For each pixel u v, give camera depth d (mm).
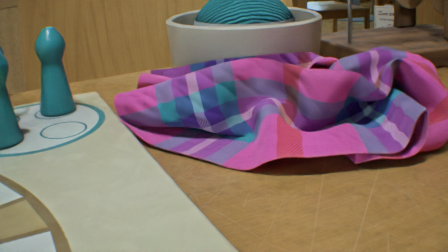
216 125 314
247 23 397
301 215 229
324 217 226
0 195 228
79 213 212
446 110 284
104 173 250
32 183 240
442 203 229
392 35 531
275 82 317
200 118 313
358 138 276
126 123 322
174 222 204
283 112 312
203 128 315
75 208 216
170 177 247
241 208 238
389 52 322
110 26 733
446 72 459
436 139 279
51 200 223
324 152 263
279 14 409
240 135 318
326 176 265
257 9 402
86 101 369
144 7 755
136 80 467
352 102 319
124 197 226
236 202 244
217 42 381
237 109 320
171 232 197
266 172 274
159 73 403
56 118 335
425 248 195
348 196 243
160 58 777
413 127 264
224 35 377
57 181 242
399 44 485
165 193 229
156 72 404
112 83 461
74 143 290
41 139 298
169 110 317
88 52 719
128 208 216
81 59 714
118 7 736
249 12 400
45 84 334
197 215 209
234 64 316
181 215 210
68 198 225
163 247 187
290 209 235
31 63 665
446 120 281
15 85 1031
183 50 402
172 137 324
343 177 263
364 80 292
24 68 658
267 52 383
